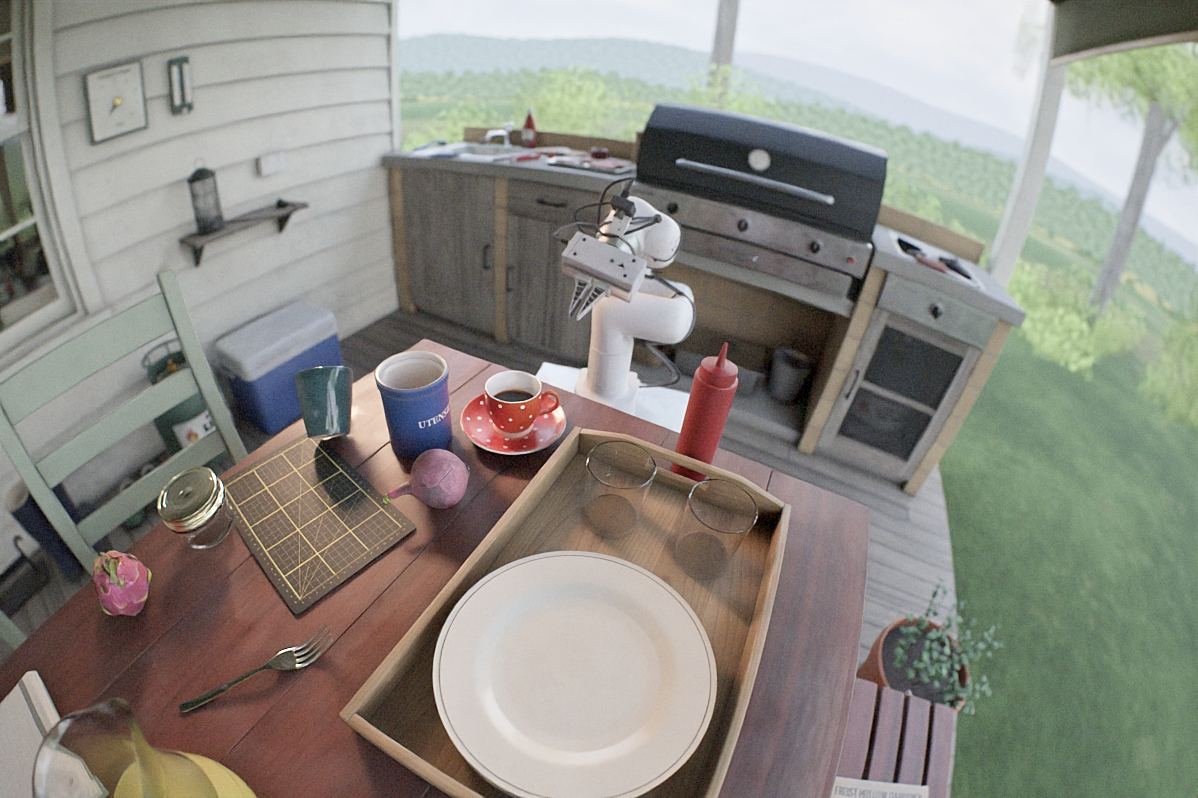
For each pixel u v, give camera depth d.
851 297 1.501
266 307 1.868
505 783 0.290
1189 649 0.712
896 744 0.554
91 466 1.281
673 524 0.572
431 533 0.548
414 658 0.406
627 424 0.739
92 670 0.316
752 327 2.243
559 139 2.245
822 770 0.331
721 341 2.090
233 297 1.705
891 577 1.341
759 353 2.104
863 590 0.500
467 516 0.574
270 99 1.454
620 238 0.734
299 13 1.344
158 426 1.348
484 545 0.488
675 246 0.779
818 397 1.747
